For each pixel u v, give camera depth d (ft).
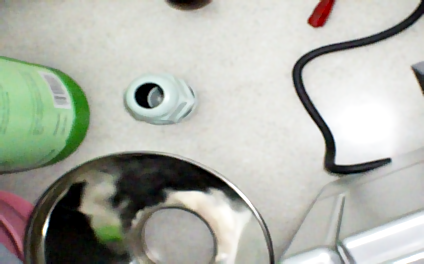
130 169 1.129
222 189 1.091
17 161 1.138
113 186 1.158
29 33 1.386
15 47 1.393
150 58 1.318
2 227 1.355
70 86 1.286
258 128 1.263
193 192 1.152
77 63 1.357
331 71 1.232
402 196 0.523
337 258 0.425
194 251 1.288
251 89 1.268
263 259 1.061
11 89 1.027
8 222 1.189
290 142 1.248
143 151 1.034
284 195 1.248
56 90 1.201
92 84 1.347
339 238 0.435
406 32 1.200
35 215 1.081
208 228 1.282
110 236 1.209
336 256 0.425
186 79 1.300
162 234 1.304
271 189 1.254
